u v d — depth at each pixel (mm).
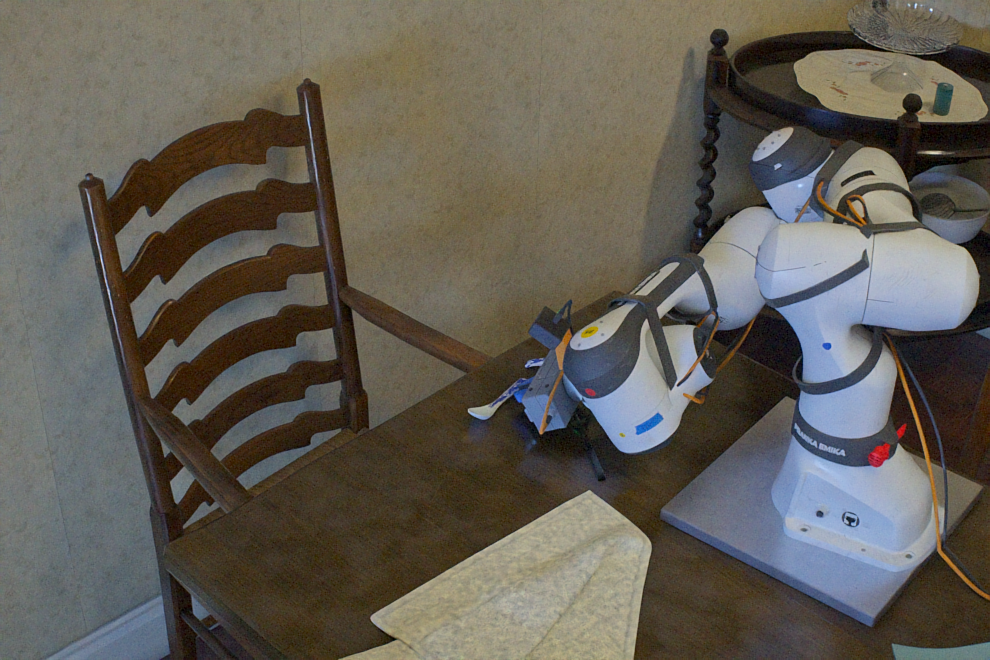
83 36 2104
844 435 1828
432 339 2375
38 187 2159
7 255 2170
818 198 1850
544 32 2779
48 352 2298
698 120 3237
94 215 2066
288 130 2303
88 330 2336
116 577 2603
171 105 2266
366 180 2624
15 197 2138
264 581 1843
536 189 2956
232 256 2483
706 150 3180
